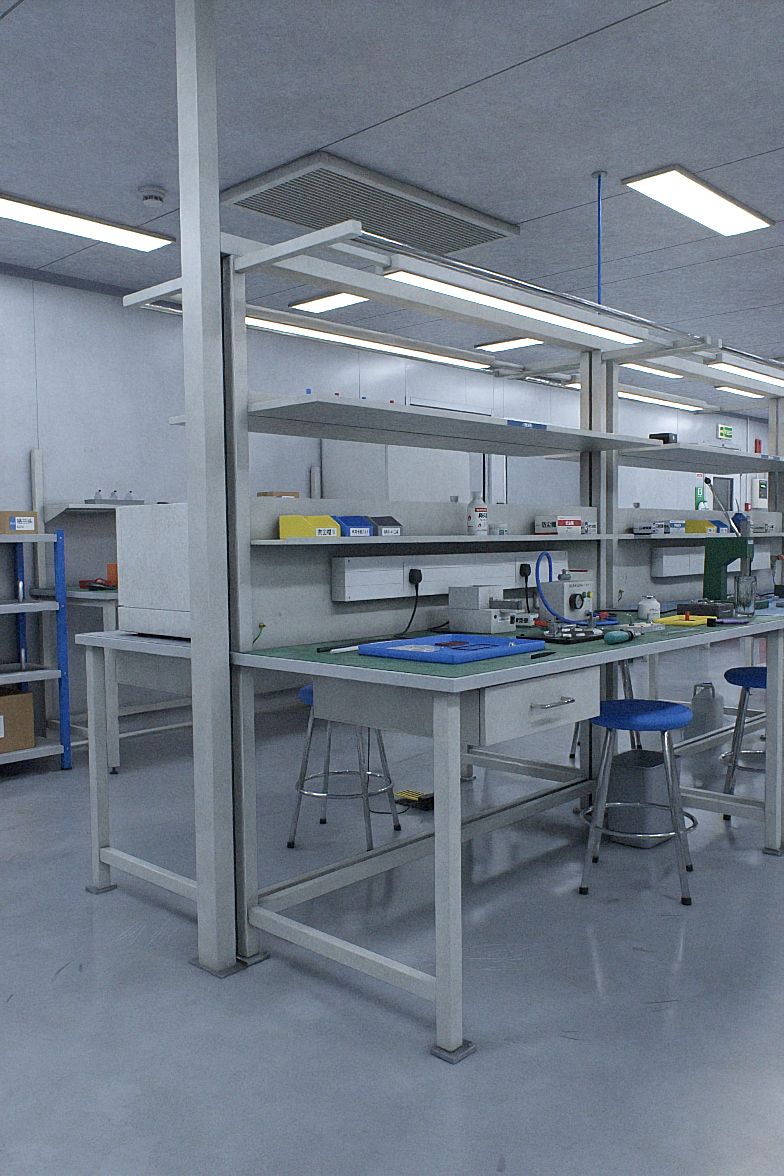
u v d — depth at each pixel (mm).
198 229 2289
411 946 2540
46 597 4816
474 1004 2220
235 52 2696
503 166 3549
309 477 6234
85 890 2979
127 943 2581
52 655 4978
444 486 6280
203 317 2301
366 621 2752
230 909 2417
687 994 2255
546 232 4324
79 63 2747
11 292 4760
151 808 3886
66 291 4971
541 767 3912
